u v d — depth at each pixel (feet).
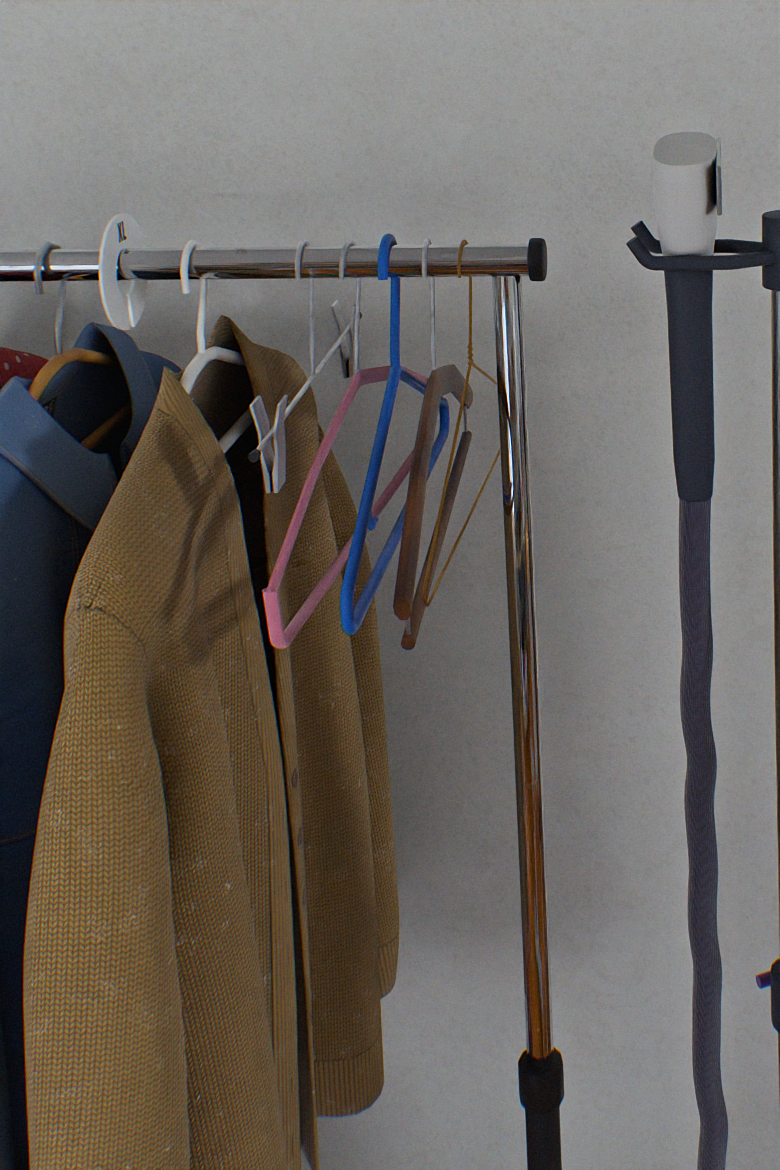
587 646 5.457
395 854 5.717
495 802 5.634
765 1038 5.767
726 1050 5.793
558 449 5.286
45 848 3.369
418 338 5.230
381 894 5.305
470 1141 5.972
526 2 4.923
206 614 3.864
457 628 5.481
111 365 4.383
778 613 4.060
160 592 3.472
